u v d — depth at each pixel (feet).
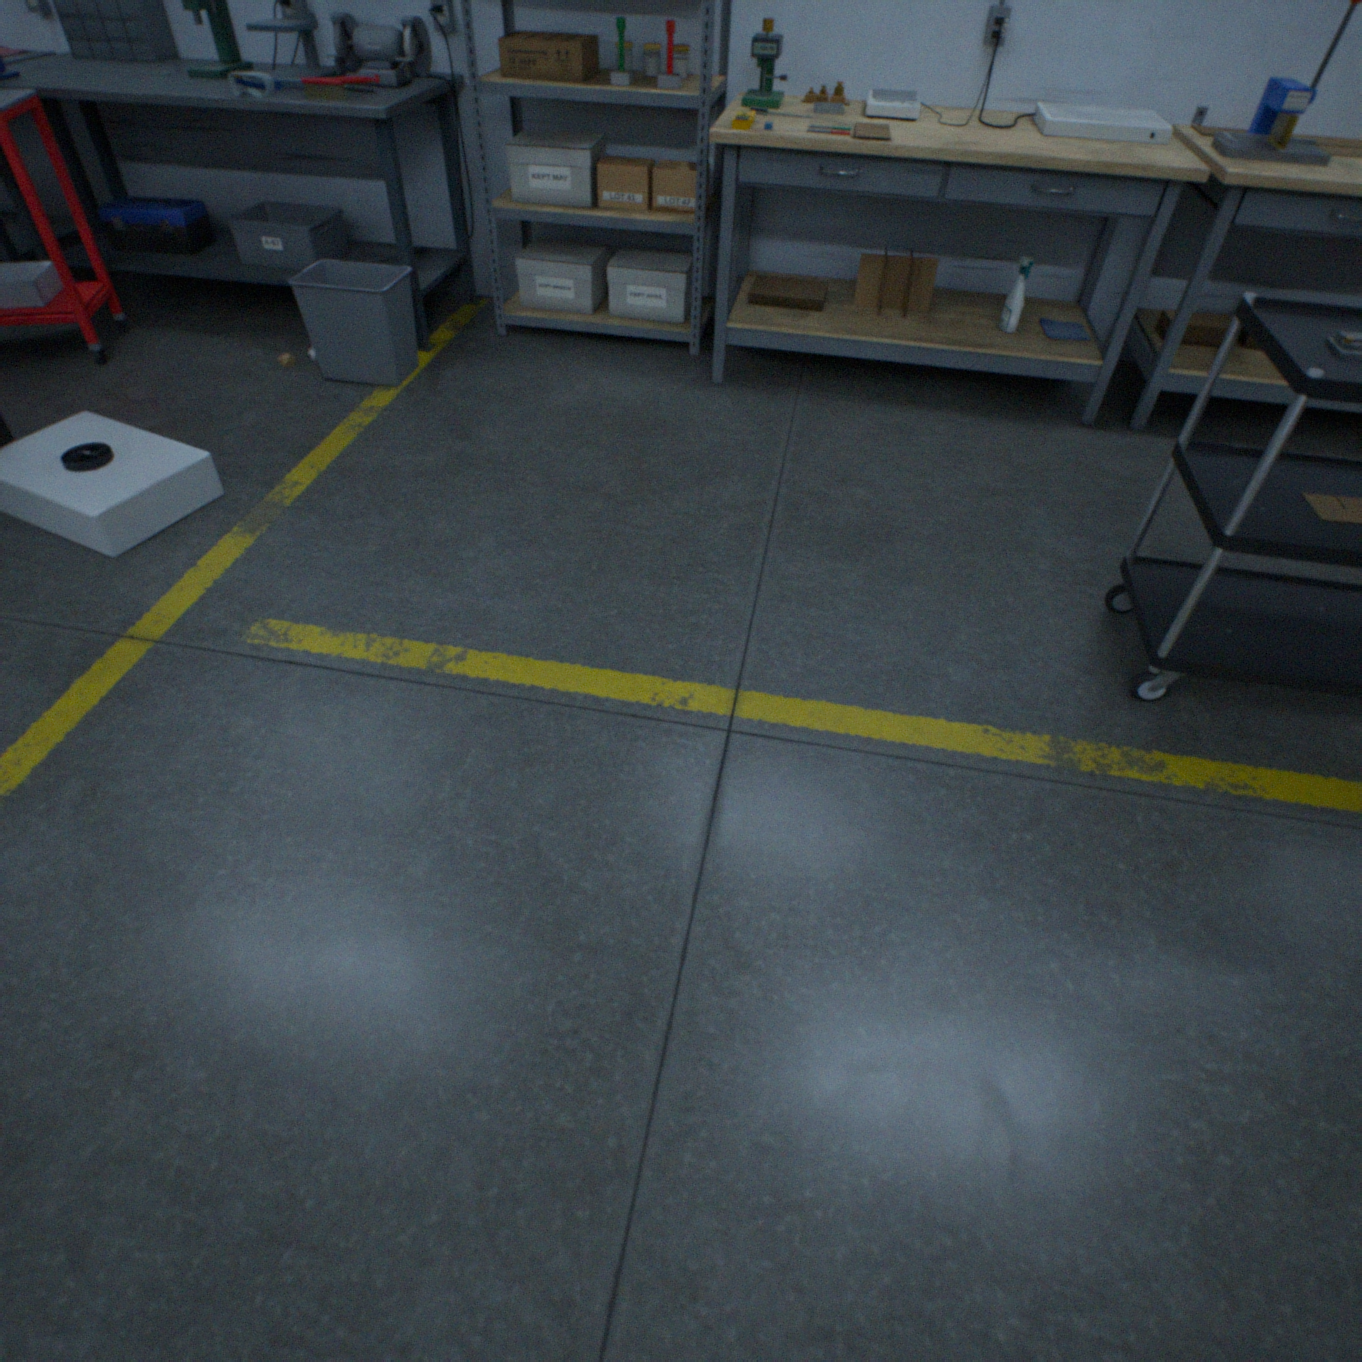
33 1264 4.125
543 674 7.280
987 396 11.471
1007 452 10.353
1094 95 10.495
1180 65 10.144
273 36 11.710
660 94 10.095
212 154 12.924
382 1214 4.335
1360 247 11.016
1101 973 5.414
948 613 8.040
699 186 10.673
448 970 5.311
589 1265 4.202
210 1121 4.630
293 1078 4.809
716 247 12.497
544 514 9.074
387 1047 4.953
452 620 7.765
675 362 11.975
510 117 11.860
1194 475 6.608
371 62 10.646
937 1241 4.316
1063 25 10.104
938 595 8.238
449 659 7.384
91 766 6.410
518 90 10.336
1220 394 10.448
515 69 10.444
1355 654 7.000
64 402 10.649
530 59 10.344
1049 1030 5.135
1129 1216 4.417
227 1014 5.065
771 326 10.918
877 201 11.723
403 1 11.166
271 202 12.554
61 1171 4.426
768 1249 4.272
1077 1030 5.139
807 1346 3.989
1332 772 6.712
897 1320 4.071
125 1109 4.659
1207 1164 4.608
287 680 7.141
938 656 7.590
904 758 6.699
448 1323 4.014
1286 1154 4.652
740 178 9.819
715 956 5.431
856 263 12.303
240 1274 4.127
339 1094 4.755
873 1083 4.882
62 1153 4.488
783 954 5.454
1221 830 6.267
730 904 5.709
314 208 12.462
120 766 6.418
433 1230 4.291
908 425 10.789
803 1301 4.117
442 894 5.702
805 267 12.467
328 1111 4.688
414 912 5.598
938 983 5.338
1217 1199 4.483
